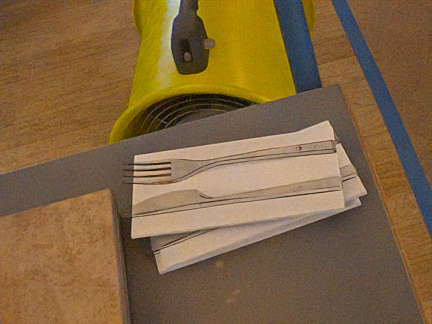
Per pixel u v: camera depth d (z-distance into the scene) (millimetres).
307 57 695
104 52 2006
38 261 593
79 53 2028
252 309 570
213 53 1309
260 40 1360
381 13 1873
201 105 1339
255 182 618
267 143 640
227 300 579
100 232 598
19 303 570
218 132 692
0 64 2081
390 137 1616
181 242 609
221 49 1316
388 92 1699
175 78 1287
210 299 583
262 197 608
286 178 614
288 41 691
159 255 616
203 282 594
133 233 609
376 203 606
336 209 589
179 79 1282
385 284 558
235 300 578
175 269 608
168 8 1436
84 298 561
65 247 596
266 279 584
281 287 576
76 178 694
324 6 1935
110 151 706
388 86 1711
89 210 615
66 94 1932
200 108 1345
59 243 600
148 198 628
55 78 1984
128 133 1426
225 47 1320
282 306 566
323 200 595
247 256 601
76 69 1987
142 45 1455
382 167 1571
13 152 1840
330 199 594
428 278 1383
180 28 1261
